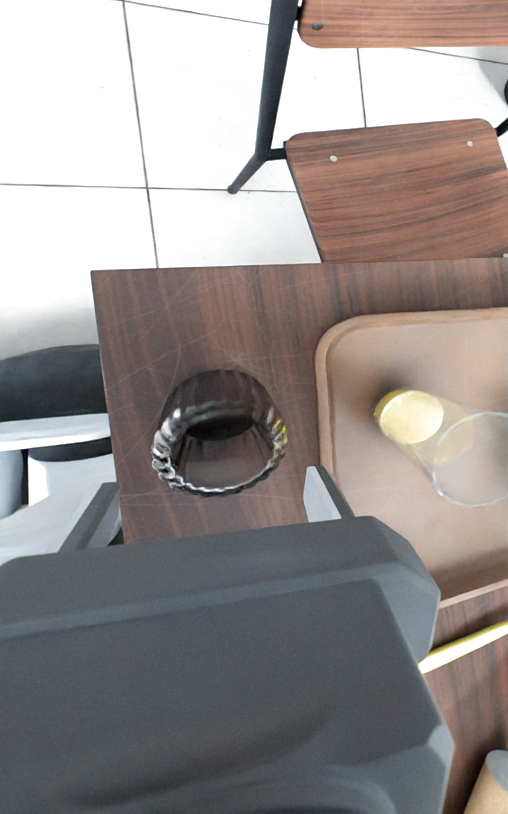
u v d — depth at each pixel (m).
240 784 0.060
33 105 0.870
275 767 0.064
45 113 0.877
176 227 0.967
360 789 0.067
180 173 0.969
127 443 0.278
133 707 0.074
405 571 0.115
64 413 0.749
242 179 0.798
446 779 0.078
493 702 0.383
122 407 0.277
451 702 0.367
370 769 0.070
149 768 0.065
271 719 0.074
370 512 0.336
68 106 0.892
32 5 0.869
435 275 0.360
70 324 0.894
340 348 0.326
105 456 0.617
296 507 0.318
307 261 1.076
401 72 1.169
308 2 0.356
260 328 0.308
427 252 0.690
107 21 0.917
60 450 0.605
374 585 0.108
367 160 0.652
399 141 0.671
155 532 0.284
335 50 1.101
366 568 0.111
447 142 0.702
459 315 0.343
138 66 0.938
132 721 0.072
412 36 0.434
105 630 0.089
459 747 0.370
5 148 0.853
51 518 0.368
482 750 0.379
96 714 0.073
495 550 0.379
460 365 0.365
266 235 1.039
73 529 0.131
